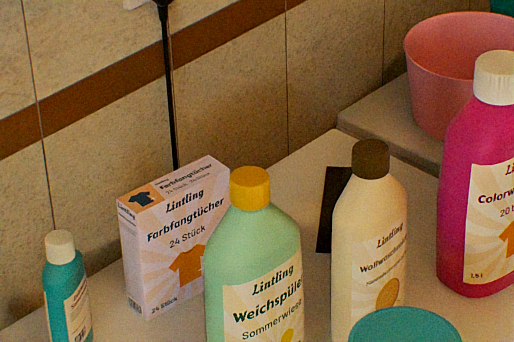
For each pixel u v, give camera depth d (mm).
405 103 1919
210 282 1341
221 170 1541
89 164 1676
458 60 1924
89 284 1622
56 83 1585
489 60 1468
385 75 2060
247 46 1804
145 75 1684
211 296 1350
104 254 1761
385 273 1467
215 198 1549
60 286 1441
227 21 1754
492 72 1448
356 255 1428
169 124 1753
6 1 1487
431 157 1813
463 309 1567
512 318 1553
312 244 1670
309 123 1969
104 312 1581
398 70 2079
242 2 1761
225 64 1786
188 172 1541
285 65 1877
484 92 1464
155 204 1493
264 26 1813
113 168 1710
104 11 1595
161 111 1732
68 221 1689
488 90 1459
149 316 1565
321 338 1535
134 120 1703
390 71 2065
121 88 1663
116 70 1645
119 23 1620
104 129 1671
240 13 1766
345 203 1419
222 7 1739
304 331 1545
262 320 1368
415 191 1751
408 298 1585
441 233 1562
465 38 1910
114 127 1682
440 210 1546
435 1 2078
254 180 1305
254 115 1871
